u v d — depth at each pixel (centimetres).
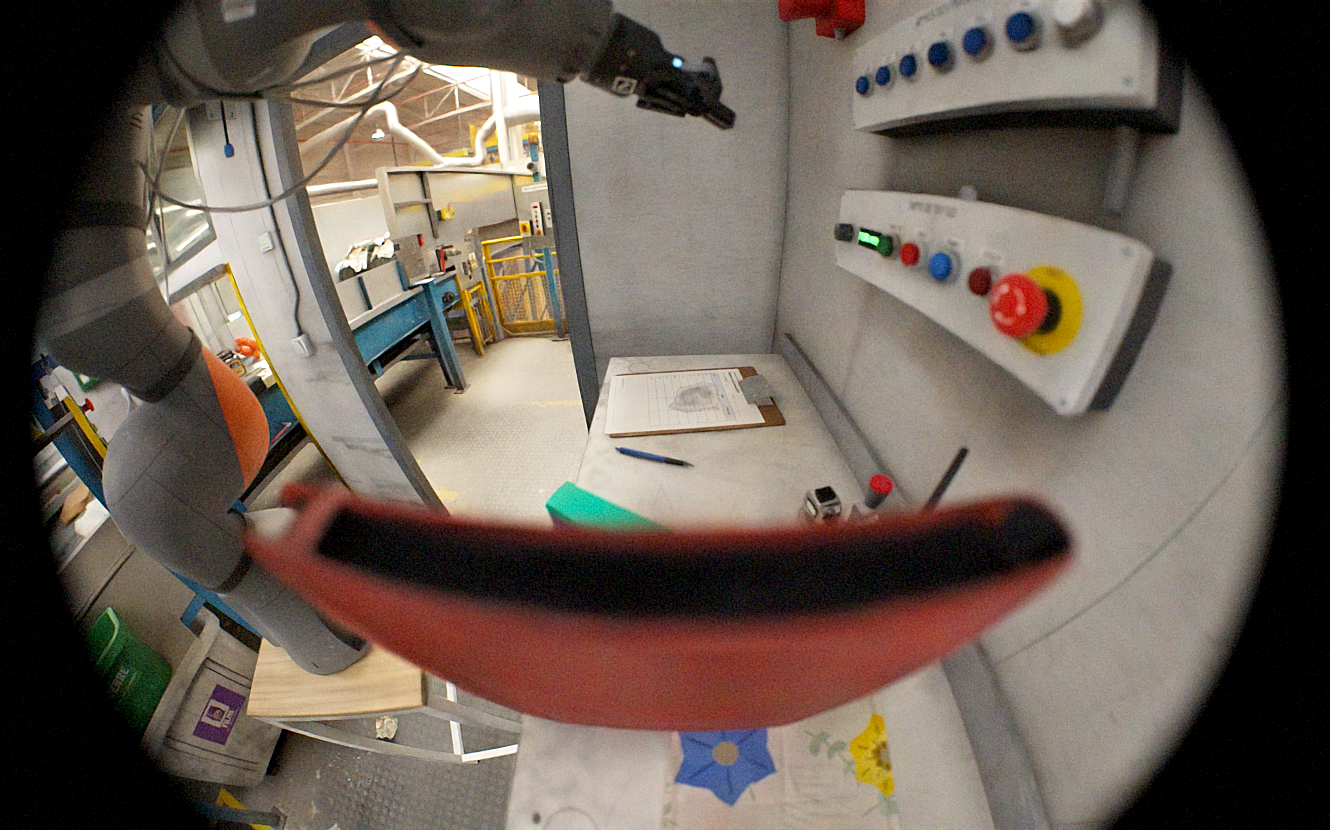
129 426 11.3
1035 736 11.0
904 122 24.3
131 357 10.2
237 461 22.9
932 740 18.0
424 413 244.7
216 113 31.5
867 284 45.8
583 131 66.7
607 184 74.3
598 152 69.8
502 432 222.2
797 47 49.7
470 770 65.4
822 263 60.6
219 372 21.2
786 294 83.2
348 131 16.7
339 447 127.6
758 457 55.0
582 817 16.3
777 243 81.9
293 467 185.3
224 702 34.5
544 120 64.4
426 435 220.4
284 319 89.6
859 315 49.2
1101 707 7.1
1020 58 9.2
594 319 94.7
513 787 17.9
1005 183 18.6
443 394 268.6
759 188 74.2
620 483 51.6
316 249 79.7
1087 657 10.0
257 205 17.7
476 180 292.2
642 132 67.2
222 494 20.5
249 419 25.4
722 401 68.6
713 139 67.9
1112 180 8.6
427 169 207.9
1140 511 9.3
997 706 15.4
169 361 14.4
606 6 16.8
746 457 55.2
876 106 26.3
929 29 15.0
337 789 44.8
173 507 14.2
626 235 81.6
